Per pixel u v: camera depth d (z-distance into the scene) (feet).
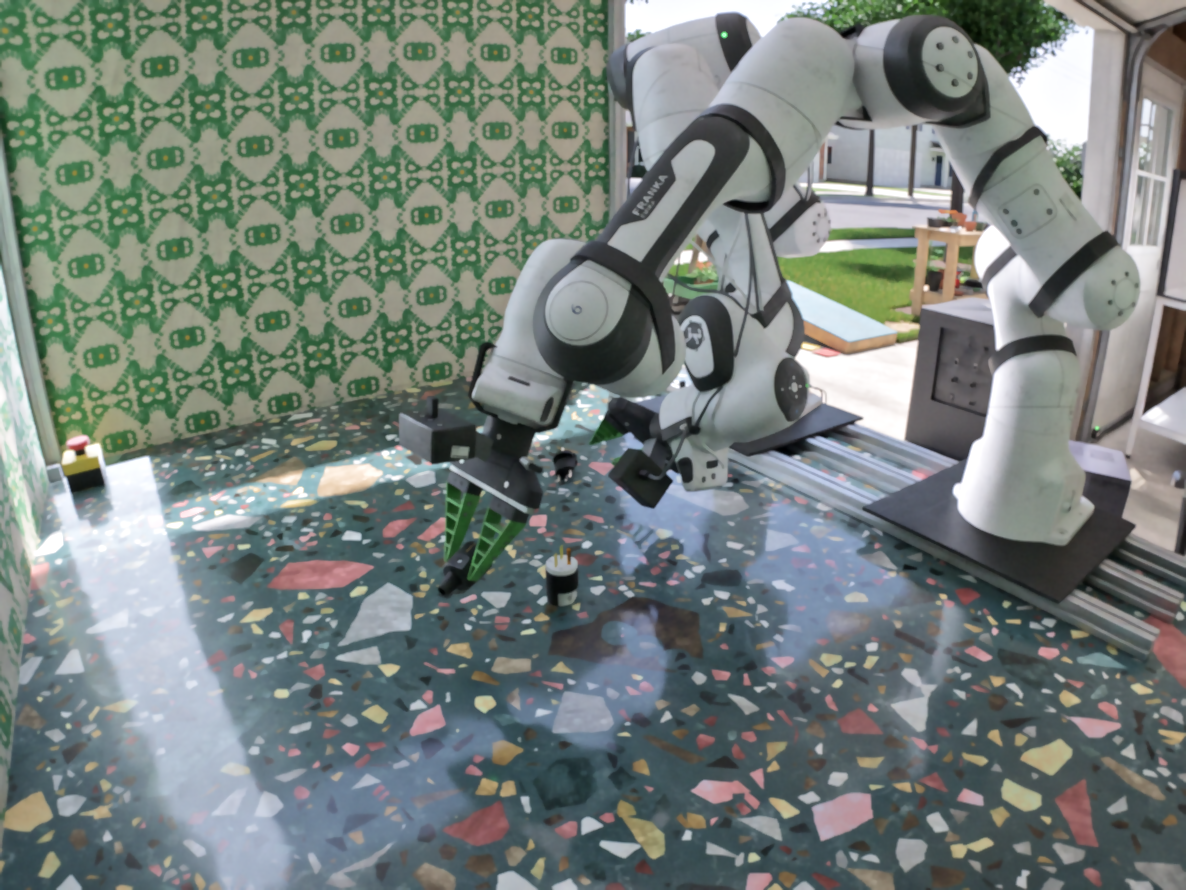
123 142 3.489
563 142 5.111
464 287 5.074
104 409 3.927
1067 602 2.446
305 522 3.278
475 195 4.882
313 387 4.688
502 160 4.900
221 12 3.524
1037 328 2.691
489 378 2.126
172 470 3.828
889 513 3.065
